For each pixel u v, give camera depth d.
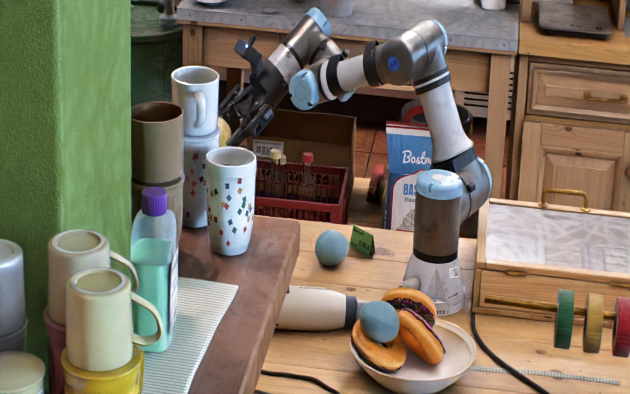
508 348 2.655
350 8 4.323
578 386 2.544
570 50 4.192
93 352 1.581
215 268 2.154
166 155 2.100
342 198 4.545
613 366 2.614
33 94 1.711
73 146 1.767
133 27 4.709
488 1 4.546
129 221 2.079
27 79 1.707
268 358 2.578
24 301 1.694
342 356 2.598
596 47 4.180
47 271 1.776
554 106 4.269
